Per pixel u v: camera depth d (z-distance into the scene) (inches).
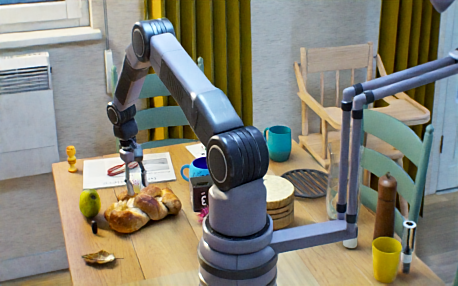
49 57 106.96
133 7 109.16
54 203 114.85
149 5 104.20
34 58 103.06
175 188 77.14
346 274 60.86
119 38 109.94
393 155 105.62
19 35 105.03
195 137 111.73
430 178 142.40
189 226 69.11
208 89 50.70
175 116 102.39
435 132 139.04
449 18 131.42
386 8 117.19
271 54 120.42
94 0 106.65
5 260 114.59
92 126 112.97
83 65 109.25
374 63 128.60
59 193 76.25
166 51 53.56
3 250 114.27
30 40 103.61
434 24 121.08
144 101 114.81
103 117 113.15
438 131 139.21
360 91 49.37
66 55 107.80
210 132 48.53
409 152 79.17
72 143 112.67
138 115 100.46
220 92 50.55
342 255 63.79
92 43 108.65
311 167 82.05
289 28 120.06
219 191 48.37
